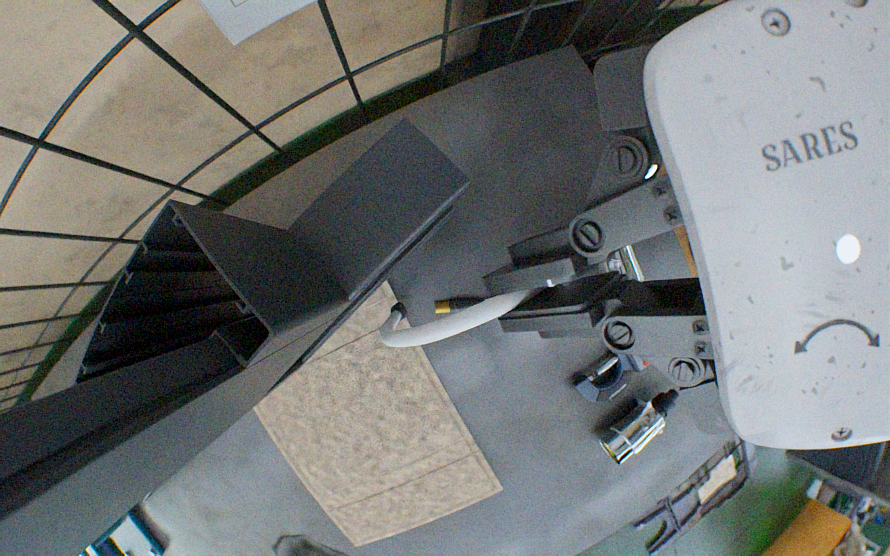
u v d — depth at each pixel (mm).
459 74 1083
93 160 130
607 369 306
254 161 1015
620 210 72
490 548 299
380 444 282
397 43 830
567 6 570
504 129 292
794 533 1301
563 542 307
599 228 80
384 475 282
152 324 106
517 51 856
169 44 396
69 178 437
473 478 291
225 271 78
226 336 79
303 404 274
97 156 473
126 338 93
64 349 929
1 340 476
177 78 487
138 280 77
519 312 108
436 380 286
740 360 52
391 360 282
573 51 298
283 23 544
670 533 1226
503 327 115
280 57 640
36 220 408
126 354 93
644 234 69
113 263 895
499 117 291
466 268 291
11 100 164
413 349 283
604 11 448
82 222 588
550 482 303
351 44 738
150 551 234
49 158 339
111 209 663
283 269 118
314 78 794
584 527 309
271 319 81
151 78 433
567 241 92
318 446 276
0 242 310
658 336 74
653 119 55
